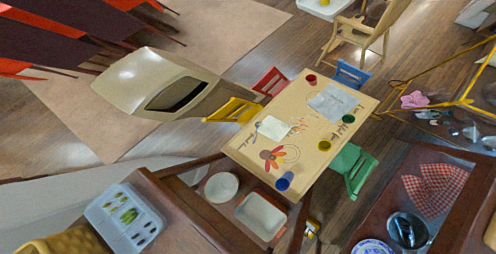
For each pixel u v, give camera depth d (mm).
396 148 1150
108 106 1476
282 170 694
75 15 1034
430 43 1471
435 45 1459
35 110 1530
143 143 1316
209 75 743
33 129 1450
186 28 1796
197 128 1329
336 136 732
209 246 408
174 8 1948
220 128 1314
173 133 1329
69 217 556
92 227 446
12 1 840
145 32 1823
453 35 1485
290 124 770
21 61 1086
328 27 1643
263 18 1761
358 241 745
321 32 1625
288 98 824
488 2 1250
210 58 1601
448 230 433
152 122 1378
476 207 392
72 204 561
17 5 860
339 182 1096
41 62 1085
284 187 606
